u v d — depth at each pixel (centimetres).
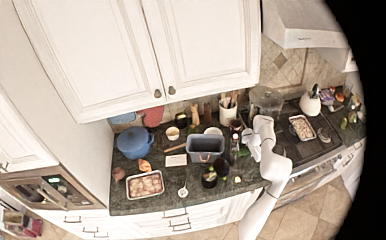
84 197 89.0
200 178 104.2
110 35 62.7
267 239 132.0
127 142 120.5
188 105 131.7
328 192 133.2
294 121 103.3
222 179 99.9
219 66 74.2
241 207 120.8
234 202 111.0
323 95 111.8
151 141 121.0
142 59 70.7
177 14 58.5
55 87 75.3
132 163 123.2
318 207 128.9
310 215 127.9
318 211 126.0
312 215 126.8
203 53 70.0
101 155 113.6
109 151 128.5
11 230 156.7
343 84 117.4
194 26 61.9
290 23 45.0
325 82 117.5
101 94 80.7
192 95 84.0
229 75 77.9
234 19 59.2
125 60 70.5
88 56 67.6
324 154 86.4
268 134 66.0
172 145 125.8
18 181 78.6
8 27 45.0
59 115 76.6
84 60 68.6
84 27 59.1
